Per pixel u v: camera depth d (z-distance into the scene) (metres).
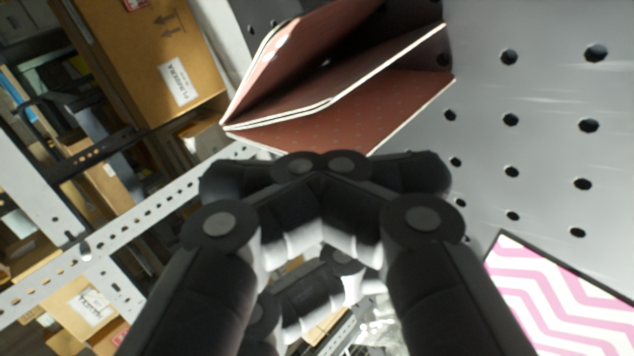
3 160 0.415
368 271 0.113
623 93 0.224
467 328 0.055
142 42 0.700
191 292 0.065
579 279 0.323
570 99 0.248
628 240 0.275
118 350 0.058
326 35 0.276
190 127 0.927
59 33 2.963
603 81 0.228
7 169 0.419
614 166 0.252
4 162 0.416
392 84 0.311
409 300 0.064
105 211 1.443
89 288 0.755
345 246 0.083
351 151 0.097
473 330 0.055
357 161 0.093
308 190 0.085
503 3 0.243
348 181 0.087
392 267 0.071
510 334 0.055
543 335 0.399
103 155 0.926
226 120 0.319
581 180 0.285
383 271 0.080
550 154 0.280
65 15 0.695
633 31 0.204
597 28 0.215
